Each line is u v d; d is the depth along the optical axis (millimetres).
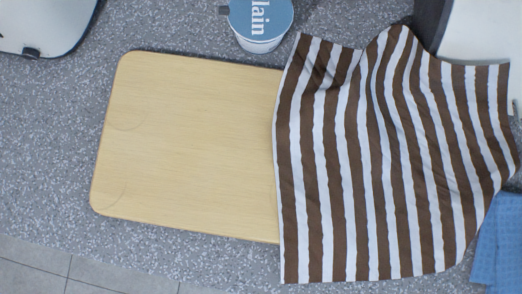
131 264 583
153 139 592
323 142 592
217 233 575
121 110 599
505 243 568
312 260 573
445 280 582
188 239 589
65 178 601
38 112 616
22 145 608
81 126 613
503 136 610
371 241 580
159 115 598
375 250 581
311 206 577
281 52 633
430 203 591
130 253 585
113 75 626
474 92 580
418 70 567
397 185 602
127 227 591
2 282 1451
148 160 588
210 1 646
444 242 576
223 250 587
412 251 587
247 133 595
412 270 583
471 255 588
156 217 576
